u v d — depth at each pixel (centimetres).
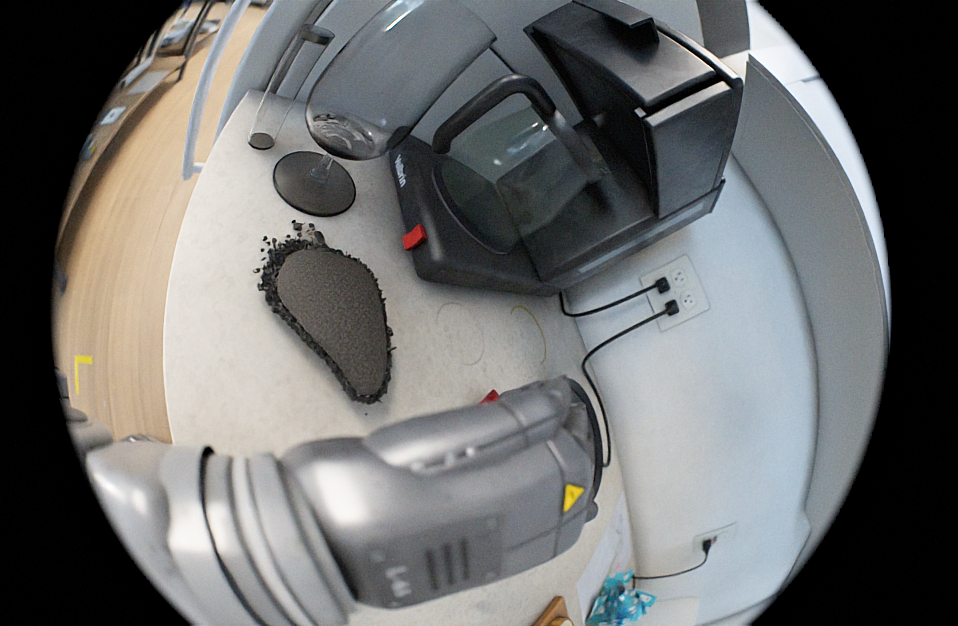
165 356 6.6
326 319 13.8
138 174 33.0
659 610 14.3
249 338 11.0
